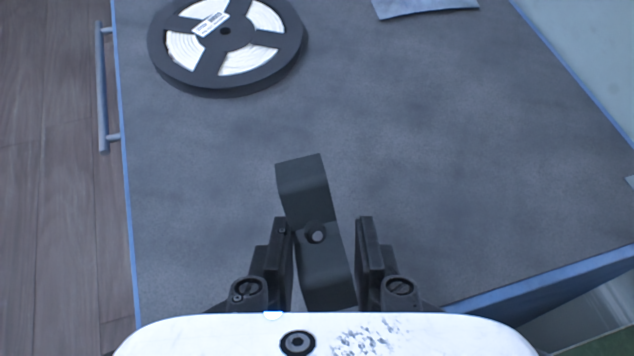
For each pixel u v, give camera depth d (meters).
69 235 1.357
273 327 0.099
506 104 0.441
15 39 1.826
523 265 0.348
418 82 0.453
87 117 1.612
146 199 0.368
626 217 0.375
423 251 0.351
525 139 0.417
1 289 1.258
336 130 0.415
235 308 0.126
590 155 0.410
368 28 0.497
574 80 0.463
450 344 0.093
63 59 1.770
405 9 0.502
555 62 0.477
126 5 0.505
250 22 0.471
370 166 0.394
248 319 0.101
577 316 0.587
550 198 0.382
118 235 1.363
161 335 0.097
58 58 1.773
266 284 0.137
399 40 0.487
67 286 1.270
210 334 0.097
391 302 0.128
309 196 0.163
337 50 0.475
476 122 0.427
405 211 0.371
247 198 0.372
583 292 0.519
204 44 0.450
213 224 0.358
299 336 0.095
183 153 0.395
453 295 0.333
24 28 1.864
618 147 0.416
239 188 0.377
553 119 0.432
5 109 1.620
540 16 0.523
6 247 1.328
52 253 1.323
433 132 0.418
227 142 0.403
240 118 0.419
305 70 0.457
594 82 0.471
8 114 1.607
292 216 0.167
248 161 0.393
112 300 1.253
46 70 1.734
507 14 0.520
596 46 0.457
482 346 0.093
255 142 0.404
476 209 0.374
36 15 1.912
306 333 0.096
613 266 0.376
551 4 0.502
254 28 0.466
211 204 0.368
